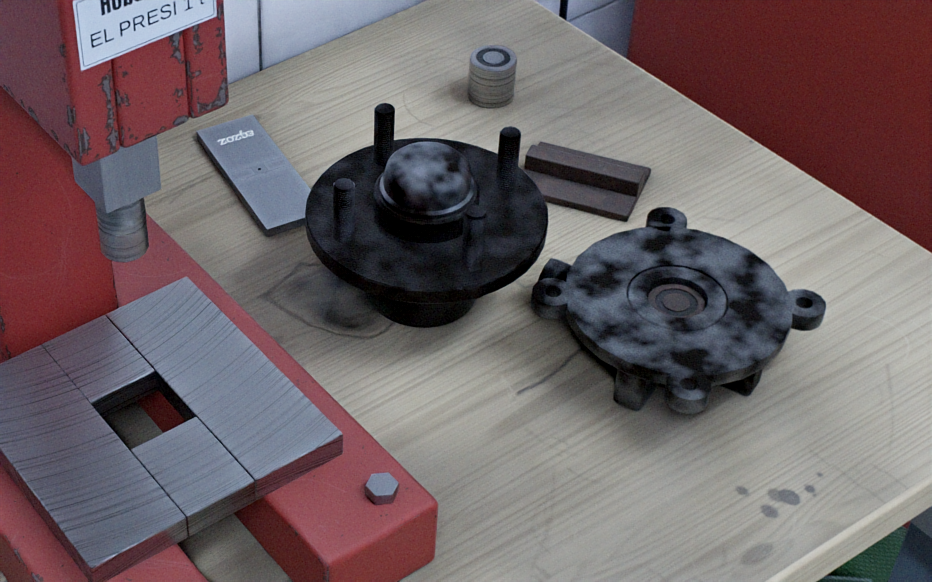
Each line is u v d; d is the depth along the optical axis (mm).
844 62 1061
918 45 1004
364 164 923
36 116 649
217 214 996
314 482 773
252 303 935
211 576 792
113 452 776
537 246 862
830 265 927
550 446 840
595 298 859
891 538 1477
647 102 1051
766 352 821
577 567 782
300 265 956
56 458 775
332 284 942
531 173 997
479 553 792
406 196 860
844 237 943
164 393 817
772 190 979
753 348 824
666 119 1037
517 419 855
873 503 799
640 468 825
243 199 999
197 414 790
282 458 766
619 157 1012
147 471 767
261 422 784
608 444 838
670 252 881
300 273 951
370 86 1084
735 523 795
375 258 863
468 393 871
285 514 761
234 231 983
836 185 1111
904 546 979
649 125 1033
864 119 1066
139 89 622
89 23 591
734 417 846
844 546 792
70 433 787
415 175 860
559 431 847
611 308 852
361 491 767
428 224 861
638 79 1071
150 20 606
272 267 957
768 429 839
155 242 911
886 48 1027
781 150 1143
